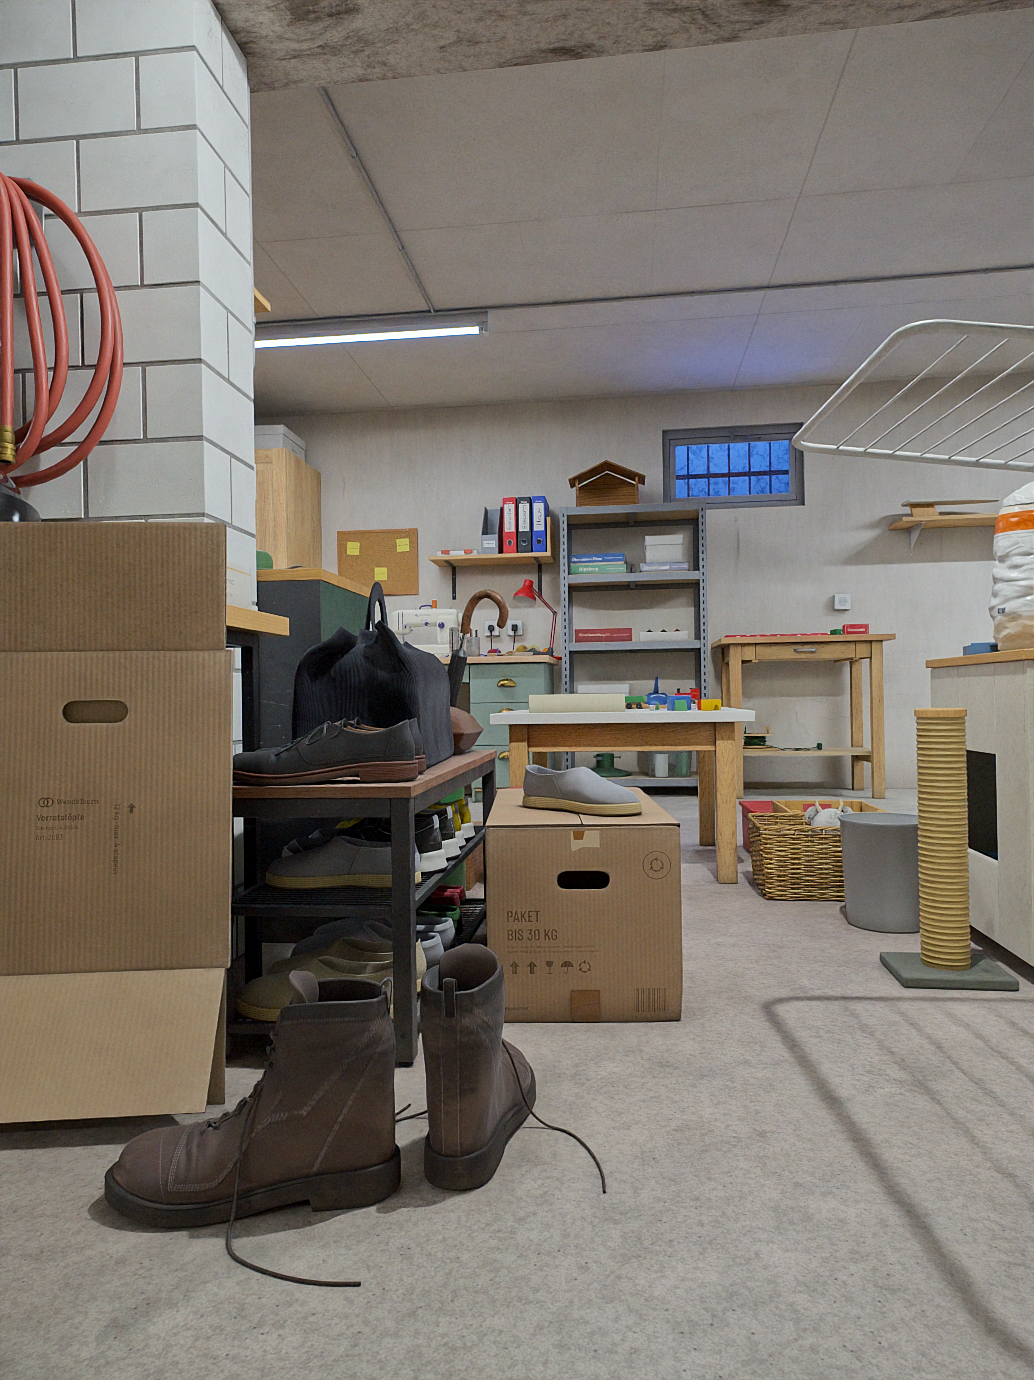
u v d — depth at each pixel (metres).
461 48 2.038
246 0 1.895
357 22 1.957
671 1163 1.066
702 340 4.488
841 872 2.369
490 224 3.360
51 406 1.743
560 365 4.791
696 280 3.840
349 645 1.629
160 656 1.279
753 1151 1.091
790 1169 1.050
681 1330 0.790
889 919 2.057
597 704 2.735
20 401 1.858
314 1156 0.982
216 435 1.868
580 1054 1.390
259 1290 0.852
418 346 4.504
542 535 5.080
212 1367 0.757
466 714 2.112
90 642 1.274
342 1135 0.984
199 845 1.260
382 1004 1.008
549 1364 0.752
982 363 4.886
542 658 4.624
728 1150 1.094
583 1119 1.178
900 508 5.122
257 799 1.380
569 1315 0.810
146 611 1.279
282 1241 0.927
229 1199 0.960
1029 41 2.484
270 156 2.929
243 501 1.994
